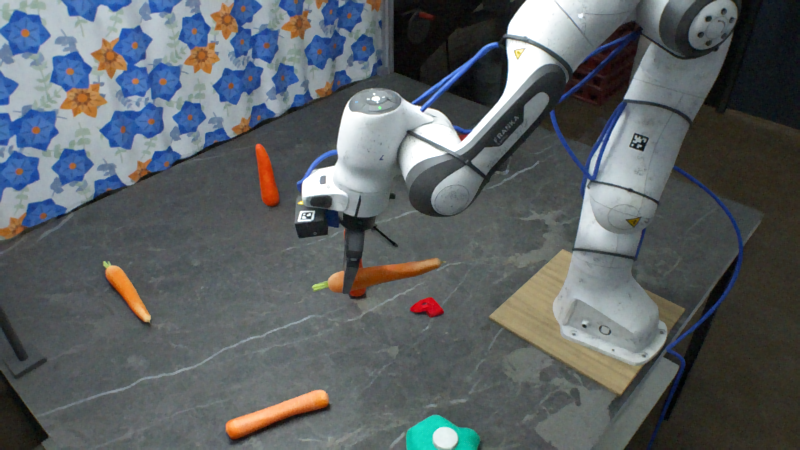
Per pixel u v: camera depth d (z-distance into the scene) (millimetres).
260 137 1877
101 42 1471
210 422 1086
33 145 1452
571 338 1217
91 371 1174
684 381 1933
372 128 834
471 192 837
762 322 2412
